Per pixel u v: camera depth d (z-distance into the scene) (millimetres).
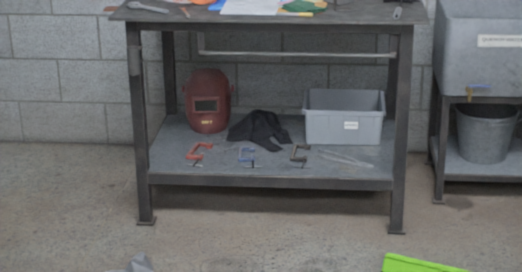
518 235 3468
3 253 3388
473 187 3875
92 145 4374
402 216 3466
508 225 3545
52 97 4314
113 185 3941
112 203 3774
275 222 3595
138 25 3261
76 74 4254
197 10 3296
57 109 4337
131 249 3404
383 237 3467
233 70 4169
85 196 3841
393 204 3449
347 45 4068
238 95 4217
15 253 3386
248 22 3164
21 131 4407
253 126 3812
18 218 3656
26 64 4259
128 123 4329
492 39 3428
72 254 3374
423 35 4015
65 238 3492
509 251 3353
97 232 3535
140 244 3439
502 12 3832
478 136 3694
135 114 3404
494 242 3418
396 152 3361
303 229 3536
